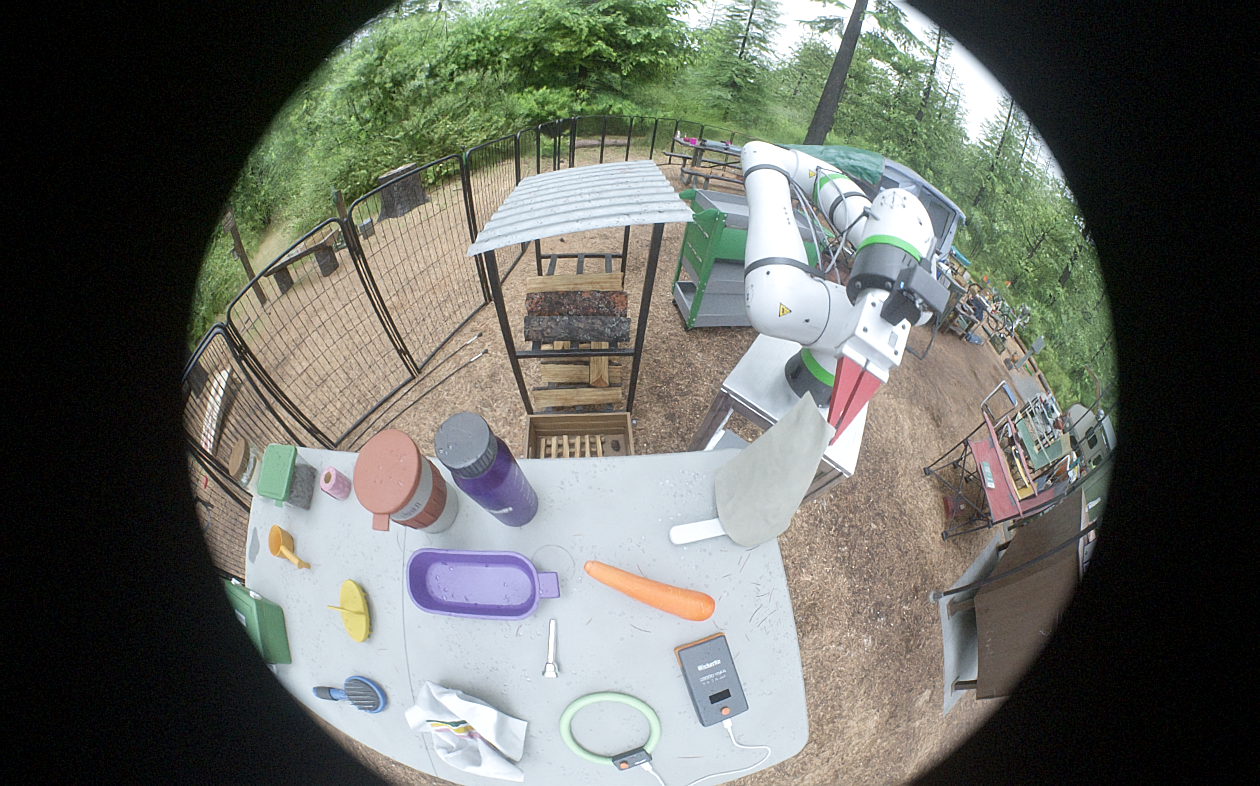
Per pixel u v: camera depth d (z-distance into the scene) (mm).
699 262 1459
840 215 471
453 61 2376
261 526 204
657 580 385
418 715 139
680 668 301
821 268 468
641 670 300
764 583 393
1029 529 746
